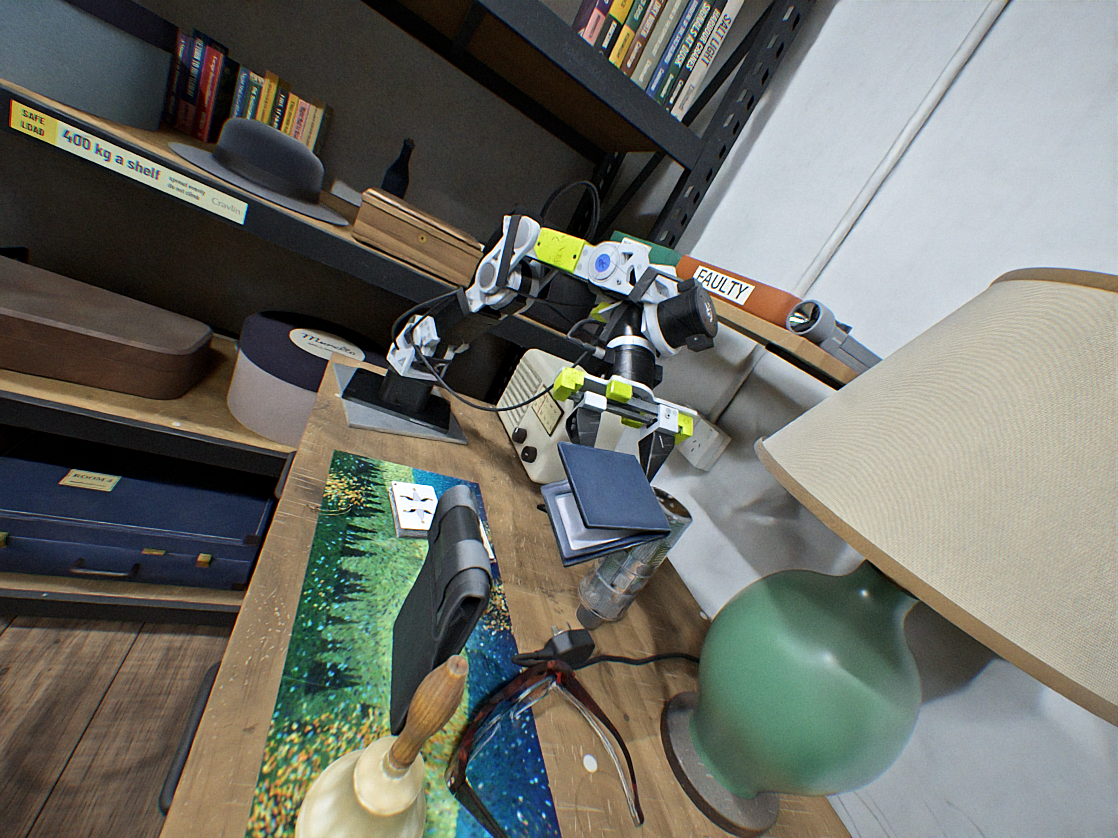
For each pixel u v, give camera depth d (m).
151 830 0.848
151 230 1.208
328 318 1.448
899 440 0.301
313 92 1.171
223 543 1.126
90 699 0.961
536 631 0.514
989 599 0.249
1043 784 0.398
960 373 0.299
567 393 0.443
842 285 0.703
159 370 0.929
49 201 1.121
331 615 0.410
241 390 1.006
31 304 0.837
